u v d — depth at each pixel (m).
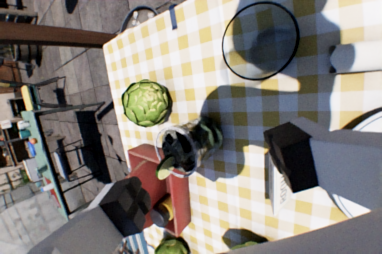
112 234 0.062
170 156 0.283
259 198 0.307
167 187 0.453
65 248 0.050
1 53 3.113
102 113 2.126
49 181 1.725
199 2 0.283
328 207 0.240
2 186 4.485
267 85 0.254
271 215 0.300
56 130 3.646
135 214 0.065
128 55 0.430
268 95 0.257
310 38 0.208
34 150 1.792
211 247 0.419
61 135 3.487
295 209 0.271
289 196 0.268
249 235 0.340
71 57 2.311
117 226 0.064
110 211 0.061
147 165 0.391
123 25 1.019
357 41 0.180
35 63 3.535
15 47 2.678
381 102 0.179
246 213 0.332
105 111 2.066
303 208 0.263
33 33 0.559
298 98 0.233
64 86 2.723
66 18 2.154
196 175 0.389
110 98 1.925
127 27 1.028
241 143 0.303
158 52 0.368
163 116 0.346
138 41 0.396
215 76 0.302
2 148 4.472
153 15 0.862
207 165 0.363
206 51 0.301
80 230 0.054
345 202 0.210
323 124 0.222
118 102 0.507
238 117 0.295
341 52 0.175
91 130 2.458
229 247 0.382
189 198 0.418
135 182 0.073
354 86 0.192
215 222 0.389
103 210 0.062
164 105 0.329
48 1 2.417
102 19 1.672
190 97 0.346
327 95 0.212
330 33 0.194
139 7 0.908
